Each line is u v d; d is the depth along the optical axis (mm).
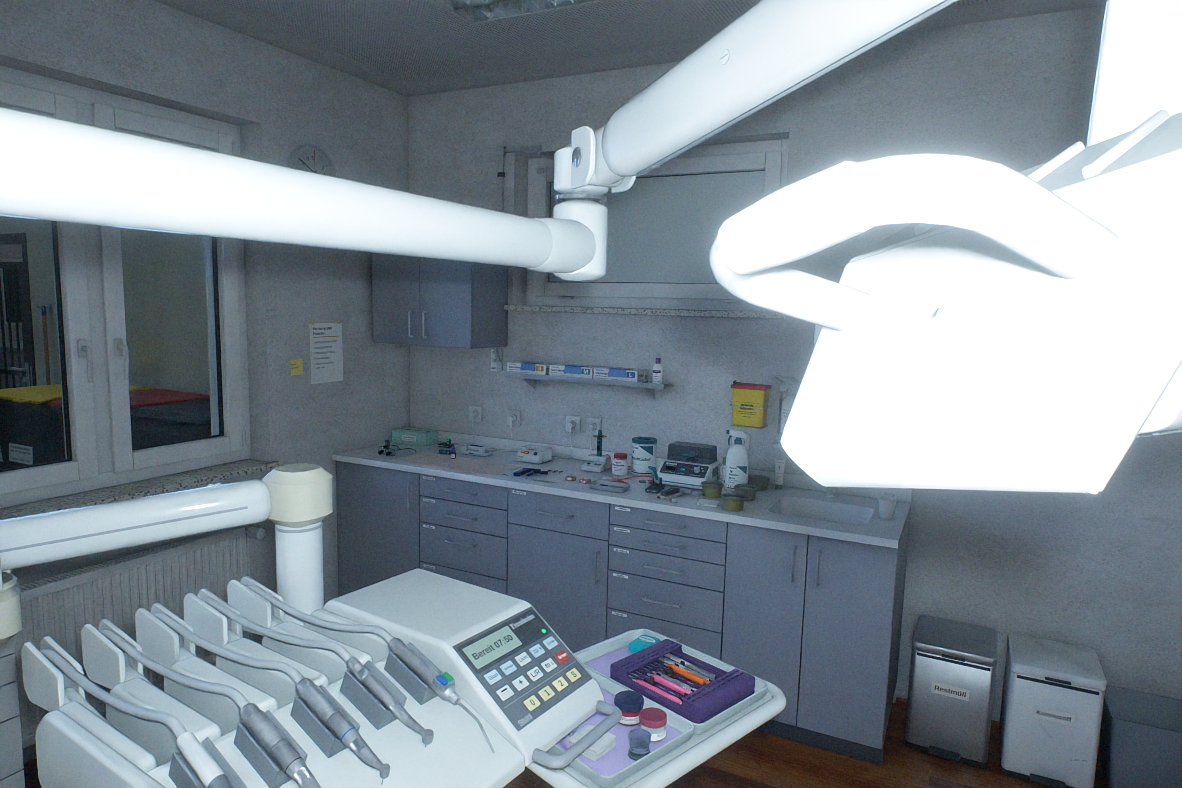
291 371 3564
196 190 462
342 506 3867
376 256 3916
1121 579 2840
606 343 3725
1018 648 2846
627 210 3764
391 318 3913
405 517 3678
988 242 314
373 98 3896
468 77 3735
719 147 3498
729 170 3473
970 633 2968
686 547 3013
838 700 2796
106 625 1007
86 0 2640
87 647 997
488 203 3956
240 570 3287
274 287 3441
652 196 3696
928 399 279
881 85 3042
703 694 1148
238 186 487
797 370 3312
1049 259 250
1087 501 2864
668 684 1208
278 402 3512
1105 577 2863
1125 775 2641
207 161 473
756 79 610
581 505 3216
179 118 3110
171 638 1006
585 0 2769
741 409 3323
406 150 4146
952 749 2858
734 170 3469
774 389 3367
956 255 326
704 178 3568
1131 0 366
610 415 3756
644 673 1269
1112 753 2654
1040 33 2780
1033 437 238
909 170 231
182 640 1029
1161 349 246
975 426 255
